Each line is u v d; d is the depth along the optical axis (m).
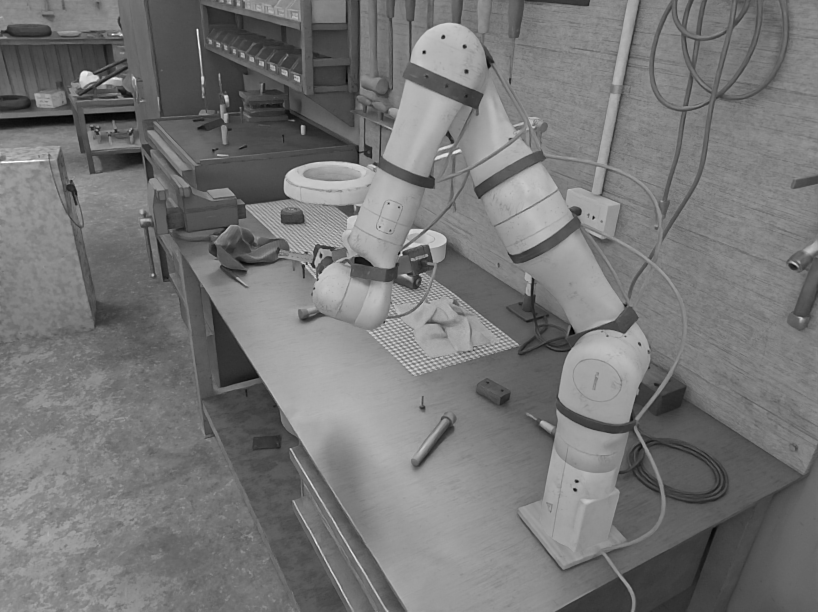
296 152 2.240
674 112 1.147
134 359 2.846
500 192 0.773
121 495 2.127
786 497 1.139
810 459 1.059
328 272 0.823
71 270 2.894
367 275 0.814
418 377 1.291
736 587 1.274
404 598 0.838
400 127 0.761
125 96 7.265
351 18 2.134
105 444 2.346
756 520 1.159
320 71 2.207
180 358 2.866
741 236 1.083
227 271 1.681
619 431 0.797
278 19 2.248
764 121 1.011
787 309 1.040
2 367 2.757
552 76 1.391
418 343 1.404
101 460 2.271
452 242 1.882
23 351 2.873
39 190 2.699
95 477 2.196
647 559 0.909
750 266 1.080
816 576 1.121
